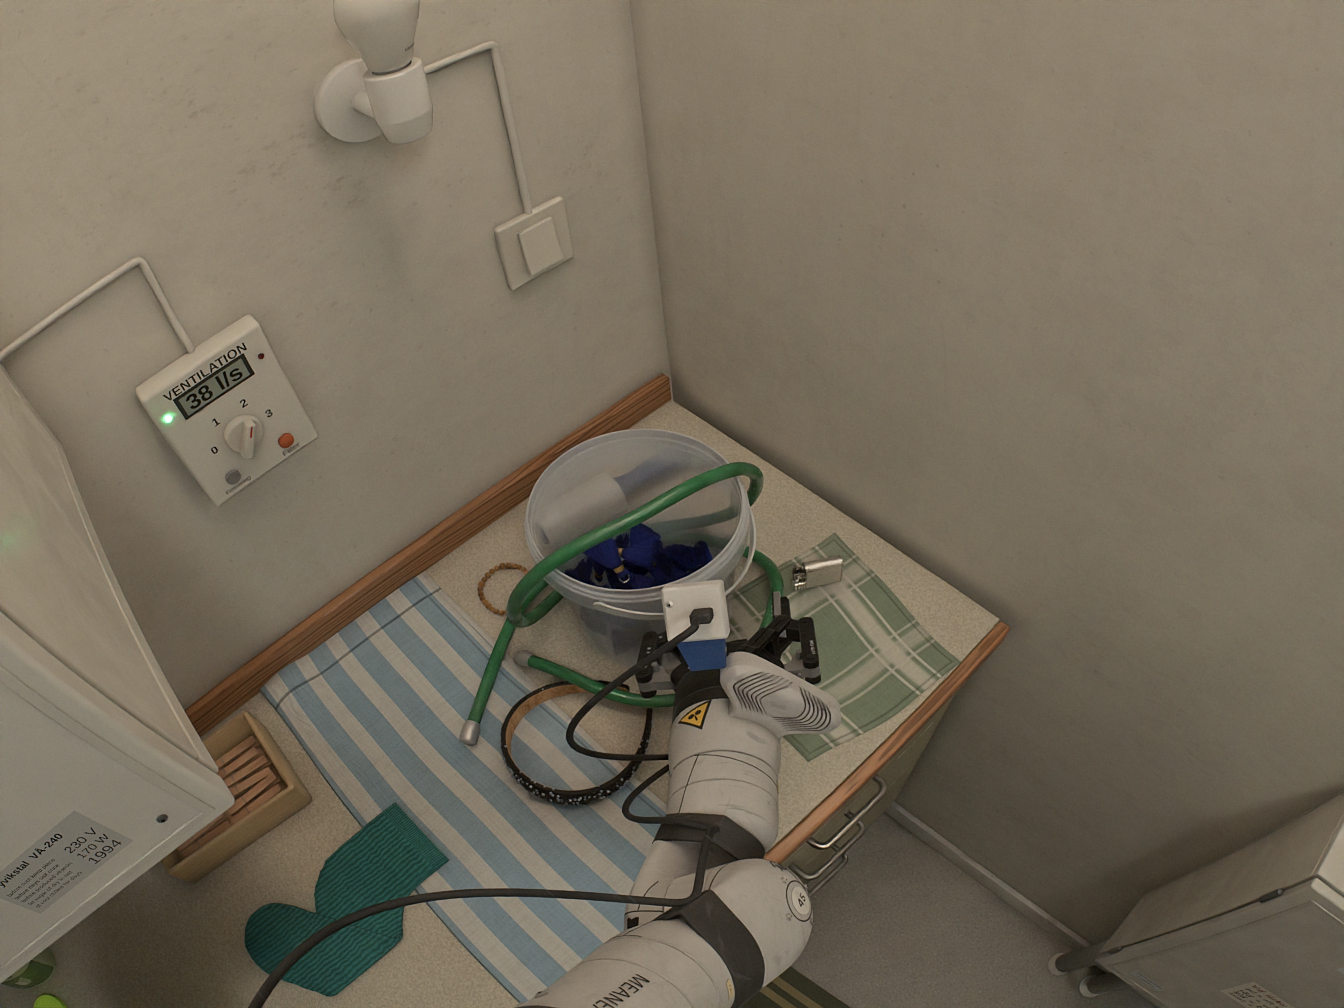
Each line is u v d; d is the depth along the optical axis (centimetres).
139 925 69.3
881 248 71.2
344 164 62.2
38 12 34.9
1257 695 67.7
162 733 34.6
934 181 61.9
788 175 73.2
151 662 41.9
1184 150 44.3
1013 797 118.5
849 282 77.1
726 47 67.0
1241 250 45.7
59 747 27.1
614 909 72.7
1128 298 55.5
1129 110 45.4
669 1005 31.2
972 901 147.1
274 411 68.9
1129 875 106.3
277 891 73.5
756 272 86.2
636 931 37.0
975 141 56.5
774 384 97.3
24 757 25.8
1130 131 46.5
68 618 31.9
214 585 77.5
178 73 46.5
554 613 94.4
